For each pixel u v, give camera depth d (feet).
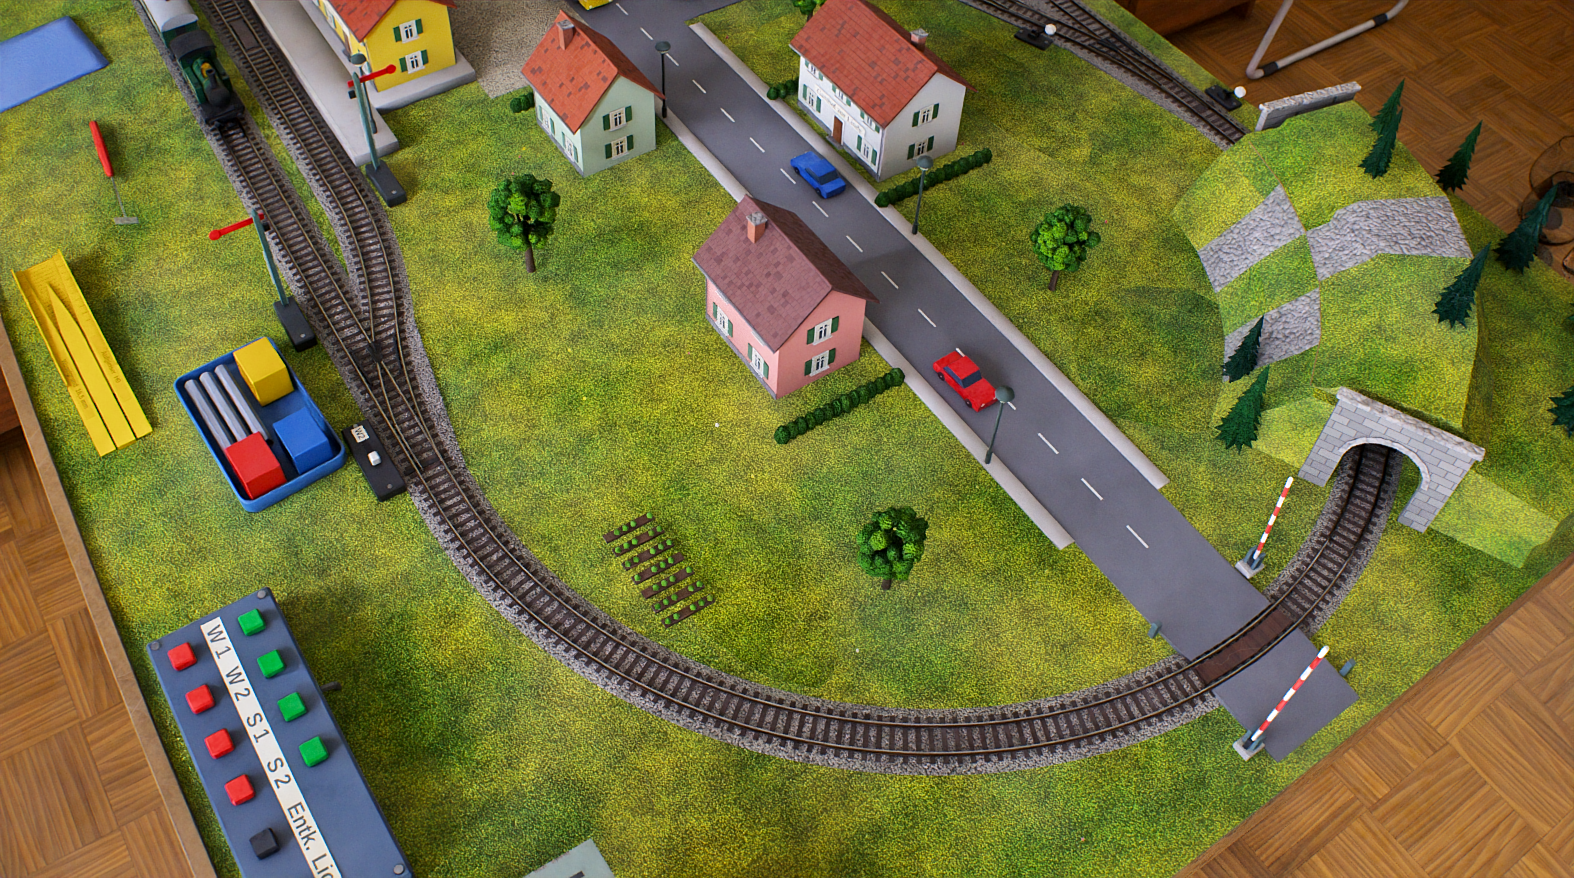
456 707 2.522
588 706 2.538
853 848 2.385
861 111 3.376
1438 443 2.687
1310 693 2.608
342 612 2.638
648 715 2.533
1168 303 3.276
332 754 2.371
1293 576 2.782
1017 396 3.065
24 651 5.383
